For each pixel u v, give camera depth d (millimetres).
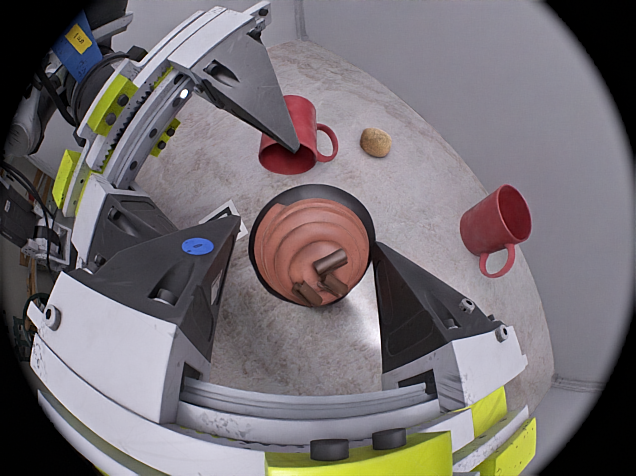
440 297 67
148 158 353
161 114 74
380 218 295
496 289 256
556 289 192
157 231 78
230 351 249
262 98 79
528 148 176
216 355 247
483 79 179
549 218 184
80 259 67
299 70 405
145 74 55
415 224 291
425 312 59
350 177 314
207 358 54
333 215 87
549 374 177
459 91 235
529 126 154
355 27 303
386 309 82
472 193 303
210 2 226
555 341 189
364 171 317
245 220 300
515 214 220
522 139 179
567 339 152
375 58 338
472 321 55
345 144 332
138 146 74
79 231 58
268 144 245
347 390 230
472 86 206
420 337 58
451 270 270
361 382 233
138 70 54
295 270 81
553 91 82
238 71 70
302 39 457
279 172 312
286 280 84
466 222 266
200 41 58
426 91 297
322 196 96
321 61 416
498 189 199
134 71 52
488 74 164
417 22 190
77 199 62
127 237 71
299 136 247
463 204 298
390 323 75
